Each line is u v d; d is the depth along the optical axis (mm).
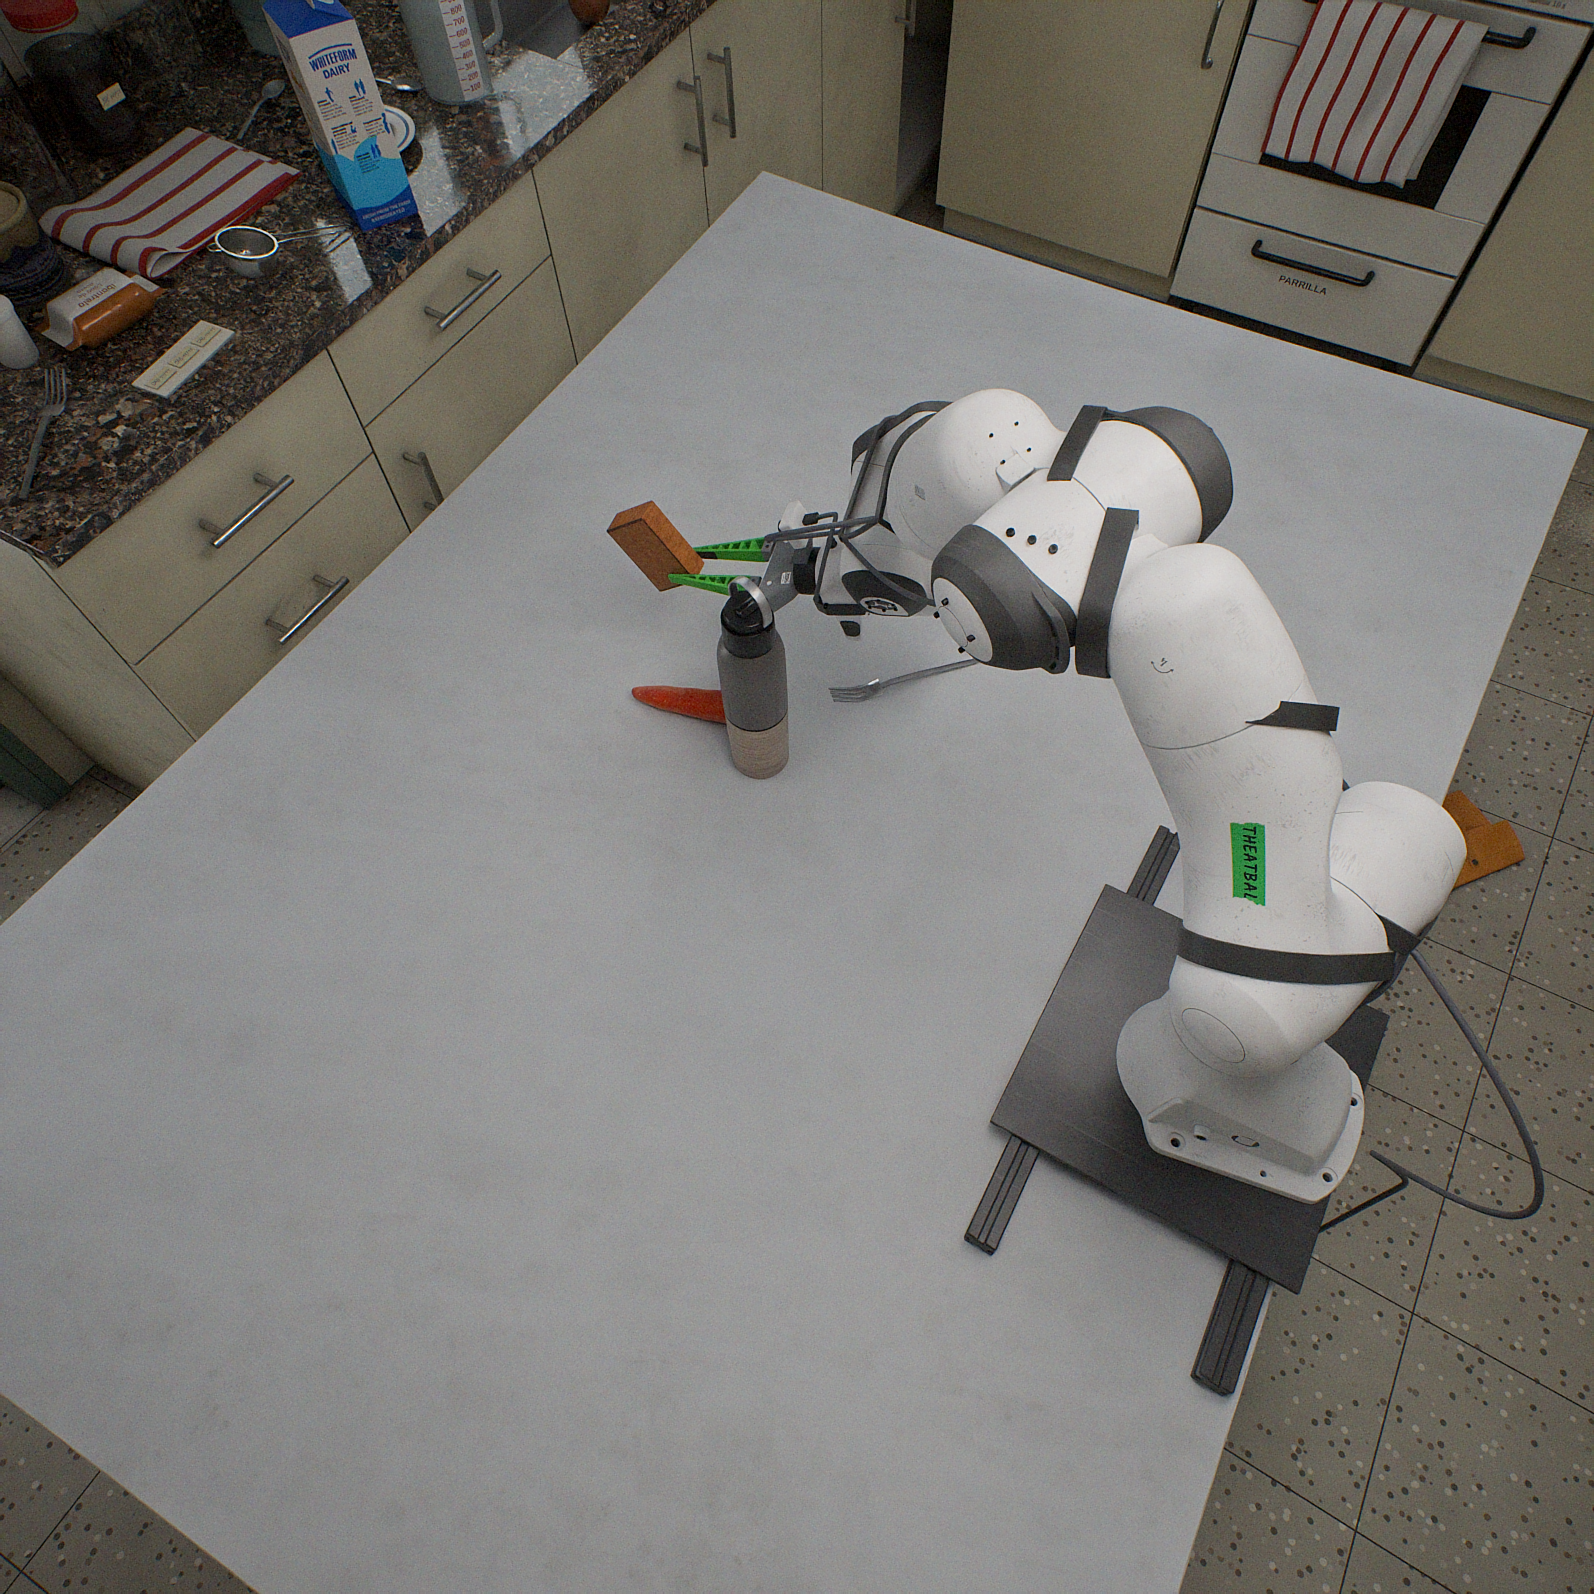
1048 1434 1012
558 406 1673
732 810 1329
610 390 1690
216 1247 1097
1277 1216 1065
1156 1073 1062
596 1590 961
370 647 1454
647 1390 1030
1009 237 2949
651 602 1489
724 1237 1092
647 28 1838
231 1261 1090
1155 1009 1073
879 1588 960
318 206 1618
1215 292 2699
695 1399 1026
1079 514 751
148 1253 1096
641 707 1404
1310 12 2225
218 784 1353
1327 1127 1035
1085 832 1309
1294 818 751
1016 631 755
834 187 2579
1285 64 2304
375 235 1588
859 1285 1070
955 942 1242
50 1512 1617
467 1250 1090
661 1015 1203
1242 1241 1054
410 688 1421
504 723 1394
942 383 1691
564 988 1220
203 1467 1010
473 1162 1130
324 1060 1184
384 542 1786
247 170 1643
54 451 1383
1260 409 1651
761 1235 1093
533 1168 1126
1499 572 1493
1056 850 1298
